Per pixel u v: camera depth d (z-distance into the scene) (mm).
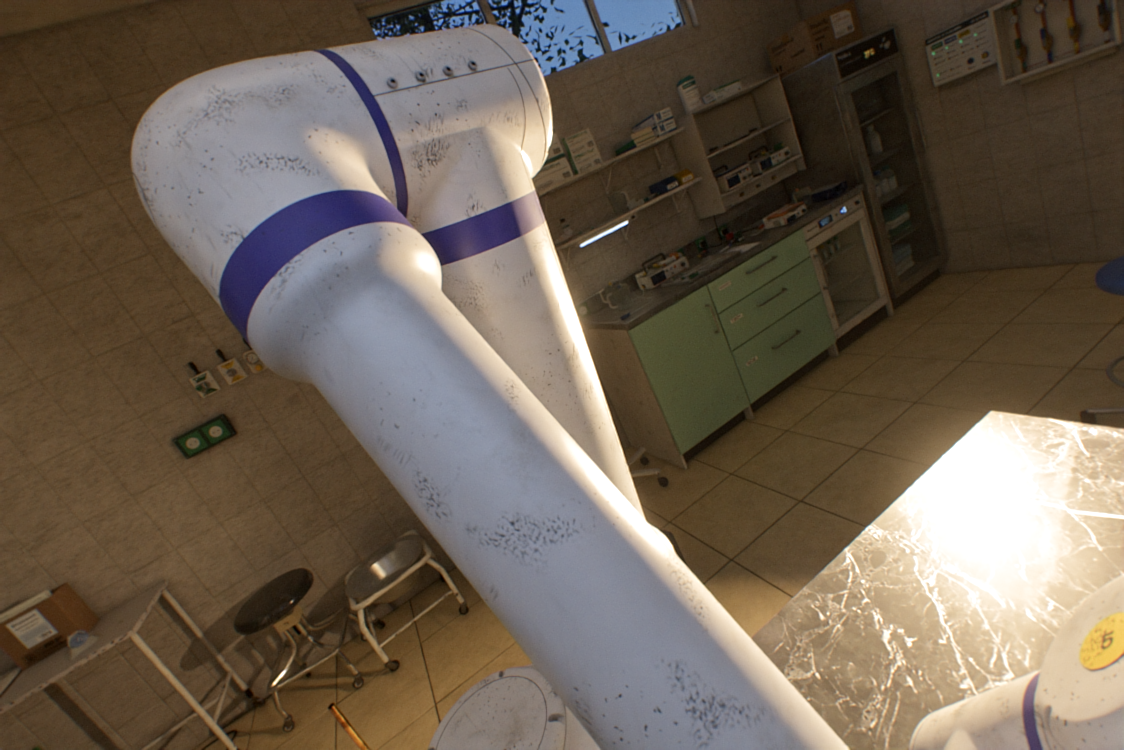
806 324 3007
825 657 716
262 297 238
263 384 2402
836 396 2775
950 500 865
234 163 248
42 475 2104
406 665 2299
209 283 259
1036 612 652
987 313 2877
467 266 370
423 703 2048
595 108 2974
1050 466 840
